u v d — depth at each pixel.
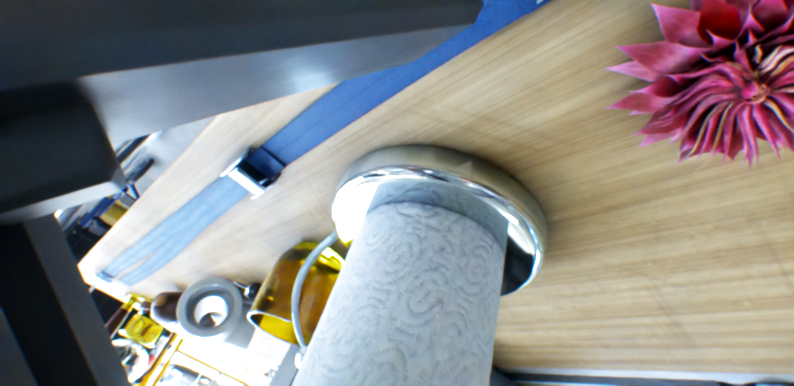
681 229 0.240
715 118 0.160
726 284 0.264
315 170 0.309
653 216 0.239
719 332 0.307
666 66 0.157
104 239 0.613
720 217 0.224
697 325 0.309
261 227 0.414
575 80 0.190
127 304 0.858
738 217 0.221
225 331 0.540
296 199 0.350
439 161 0.240
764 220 0.217
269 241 0.434
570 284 0.320
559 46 0.180
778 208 0.208
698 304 0.289
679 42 0.151
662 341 0.342
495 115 0.219
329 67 0.053
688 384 0.383
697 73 0.142
